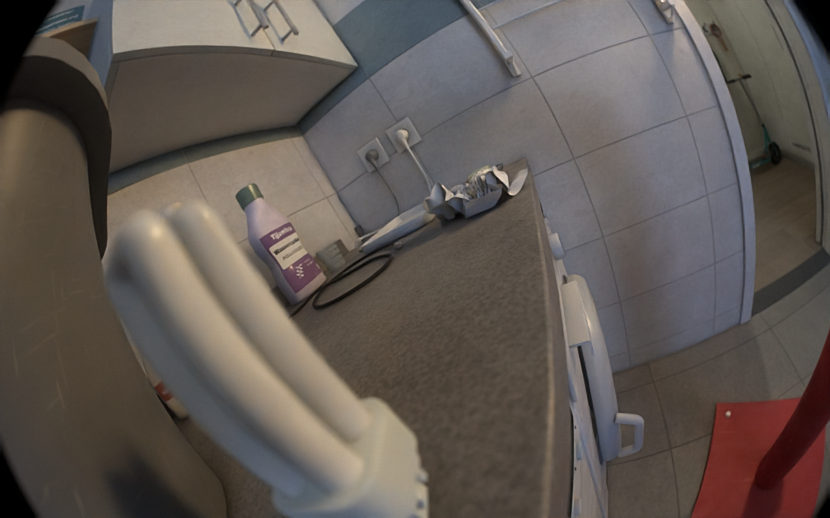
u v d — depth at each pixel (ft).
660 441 1.962
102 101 0.175
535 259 0.584
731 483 0.945
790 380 1.019
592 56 1.684
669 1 0.915
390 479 0.165
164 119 1.125
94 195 0.317
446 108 2.340
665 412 2.189
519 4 1.629
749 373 1.613
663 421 2.122
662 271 2.362
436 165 2.644
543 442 0.234
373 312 0.840
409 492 0.173
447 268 0.834
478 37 1.912
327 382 0.191
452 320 0.553
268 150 2.395
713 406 1.761
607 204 2.293
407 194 2.882
